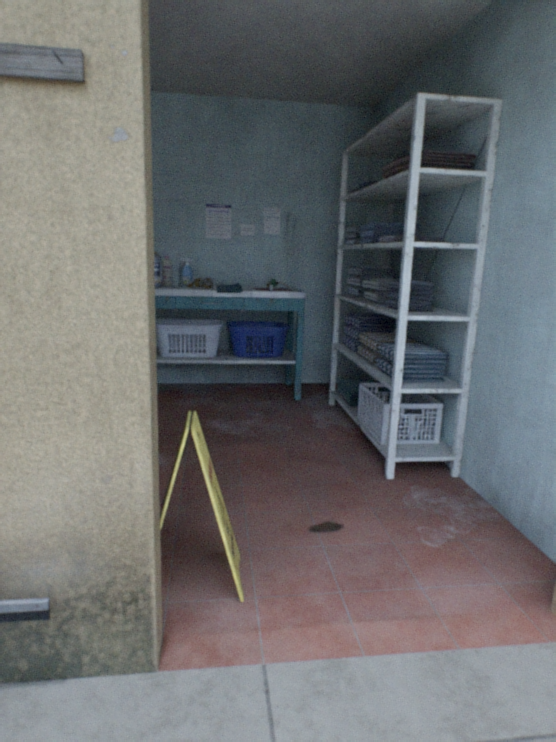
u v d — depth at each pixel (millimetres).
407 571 1960
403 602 1782
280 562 1991
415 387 2715
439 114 2621
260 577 1895
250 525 2256
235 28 2925
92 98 1115
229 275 4516
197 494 2529
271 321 4545
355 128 4383
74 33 1083
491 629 1665
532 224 2198
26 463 1272
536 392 2169
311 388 4630
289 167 4383
